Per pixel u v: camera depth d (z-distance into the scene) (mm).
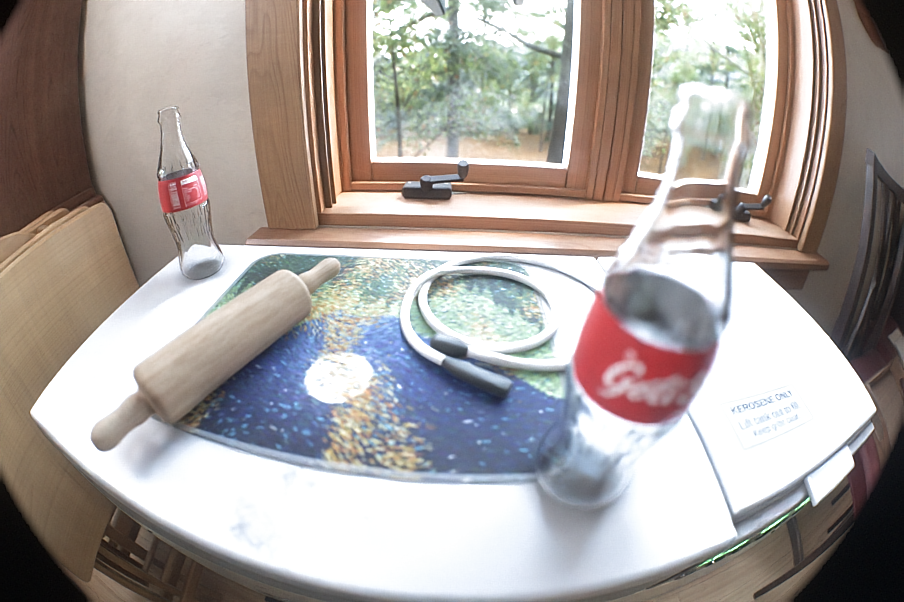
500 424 179
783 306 259
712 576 371
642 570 94
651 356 83
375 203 568
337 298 286
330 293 292
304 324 253
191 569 351
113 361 190
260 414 176
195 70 419
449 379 210
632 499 129
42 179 342
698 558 90
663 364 81
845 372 153
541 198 605
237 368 191
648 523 115
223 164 495
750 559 353
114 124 454
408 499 139
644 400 87
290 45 394
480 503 138
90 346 197
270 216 517
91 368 176
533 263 341
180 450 143
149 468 125
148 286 288
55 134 356
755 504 101
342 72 526
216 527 109
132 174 504
